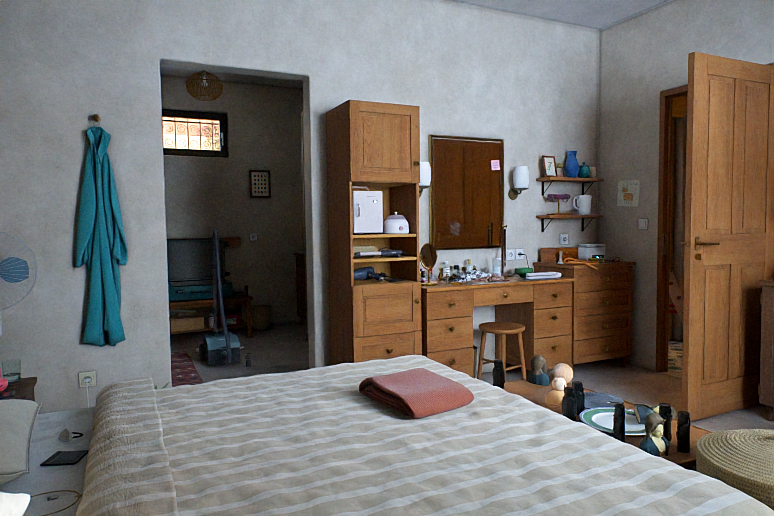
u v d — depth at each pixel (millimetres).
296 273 6510
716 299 3236
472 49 4124
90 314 3041
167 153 5964
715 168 3176
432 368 2420
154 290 3234
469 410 1877
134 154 3154
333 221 3582
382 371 2394
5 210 2899
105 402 1864
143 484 1245
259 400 2006
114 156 3110
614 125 4562
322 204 3663
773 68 3367
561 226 4589
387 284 3430
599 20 4450
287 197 6505
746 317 3370
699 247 3144
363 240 3793
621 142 4505
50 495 1383
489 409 1866
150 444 1489
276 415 1835
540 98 4428
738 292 3321
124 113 3122
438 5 3979
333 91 3660
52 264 3003
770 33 3461
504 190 4314
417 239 3534
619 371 4295
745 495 1264
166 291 3264
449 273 4037
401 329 3488
